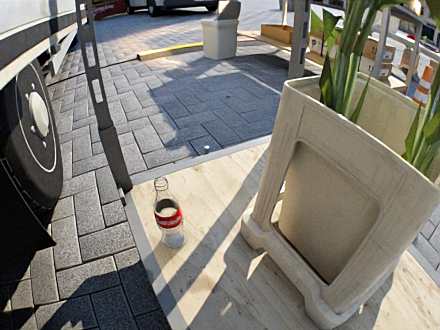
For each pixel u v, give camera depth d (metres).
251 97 1.482
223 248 0.492
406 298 0.355
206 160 0.702
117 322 0.521
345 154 0.248
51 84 1.912
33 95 0.638
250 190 0.616
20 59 0.193
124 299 0.578
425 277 0.380
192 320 0.374
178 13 6.132
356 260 0.265
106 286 0.602
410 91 1.906
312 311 0.353
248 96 1.492
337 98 0.324
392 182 0.201
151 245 0.494
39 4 0.214
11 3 0.136
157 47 2.587
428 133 0.196
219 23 1.844
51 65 1.045
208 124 1.237
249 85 1.631
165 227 0.435
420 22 1.011
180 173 0.663
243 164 0.690
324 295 0.338
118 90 1.625
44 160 0.687
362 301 0.327
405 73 2.487
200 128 1.208
